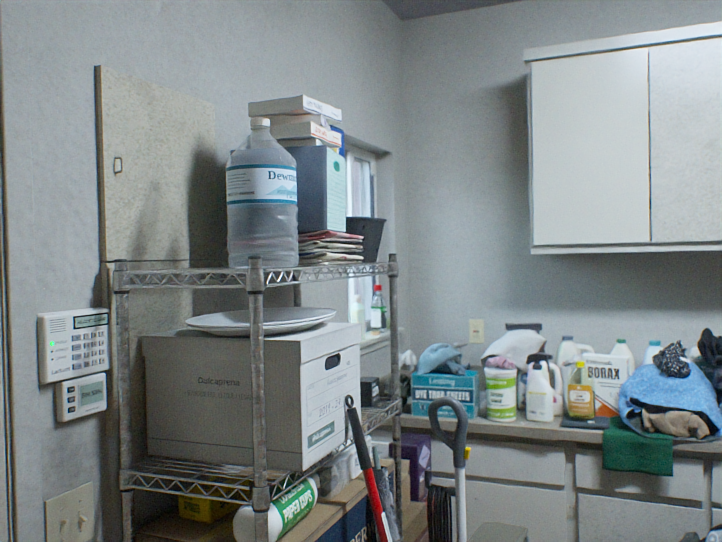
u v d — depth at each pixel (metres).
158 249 1.500
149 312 1.470
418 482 2.337
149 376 1.429
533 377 2.441
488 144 3.059
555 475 2.364
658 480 2.232
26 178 1.183
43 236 1.226
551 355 2.416
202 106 1.663
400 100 3.164
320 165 1.519
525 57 2.651
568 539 2.372
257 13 1.949
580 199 2.595
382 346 2.854
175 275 1.556
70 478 1.277
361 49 2.708
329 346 1.413
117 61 1.411
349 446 1.576
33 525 1.187
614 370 2.440
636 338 2.834
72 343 1.254
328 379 1.418
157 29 1.533
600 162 2.563
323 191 1.521
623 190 2.533
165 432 1.418
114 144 1.376
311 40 2.280
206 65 1.709
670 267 2.775
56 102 1.259
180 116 1.581
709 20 2.696
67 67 1.285
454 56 3.111
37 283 1.212
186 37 1.633
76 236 1.299
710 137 2.414
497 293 3.061
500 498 2.443
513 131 3.013
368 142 2.766
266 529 1.223
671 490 2.218
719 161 2.405
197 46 1.674
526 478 2.404
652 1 2.776
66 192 1.278
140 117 1.451
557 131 2.622
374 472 1.635
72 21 1.298
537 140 2.653
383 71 2.949
